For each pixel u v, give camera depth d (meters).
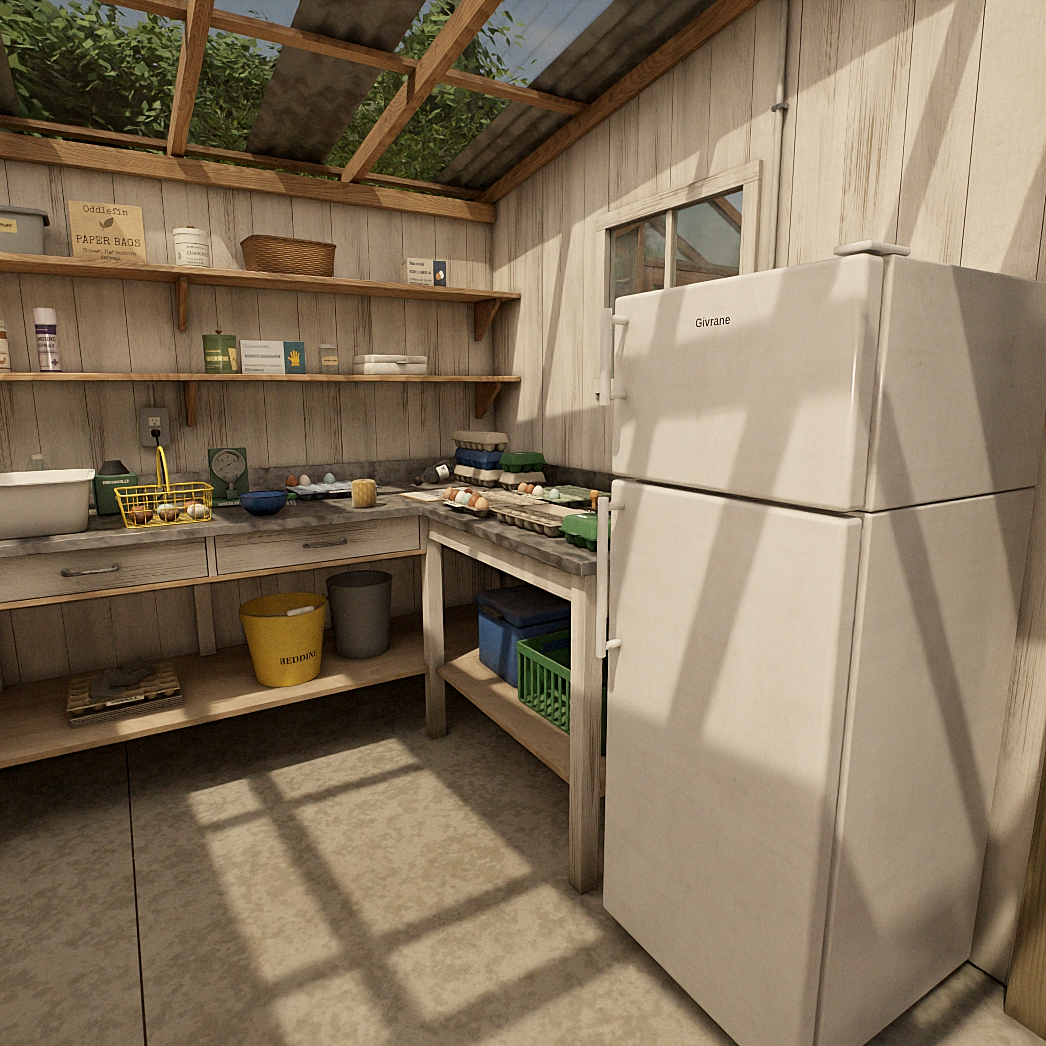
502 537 1.837
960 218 1.378
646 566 1.373
